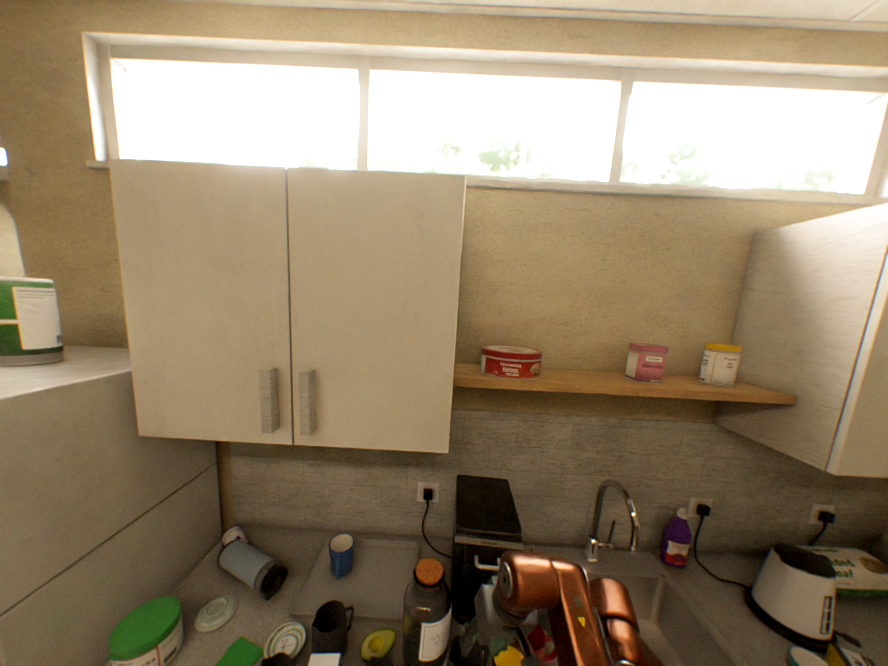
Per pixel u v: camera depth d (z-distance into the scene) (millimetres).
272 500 1134
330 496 1128
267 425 708
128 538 779
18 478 564
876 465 734
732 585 999
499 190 956
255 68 963
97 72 951
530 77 942
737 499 1101
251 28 896
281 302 695
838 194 979
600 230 970
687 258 979
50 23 903
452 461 1097
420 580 708
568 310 1012
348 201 658
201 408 740
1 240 1741
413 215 660
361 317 698
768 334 903
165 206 666
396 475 1109
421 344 705
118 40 929
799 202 939
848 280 733
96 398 687
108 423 716
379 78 979
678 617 943
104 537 720
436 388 722
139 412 745
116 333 1051
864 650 820
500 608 498
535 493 1111
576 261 986
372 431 742
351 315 697
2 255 1755
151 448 829
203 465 1023
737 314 1000
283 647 749
